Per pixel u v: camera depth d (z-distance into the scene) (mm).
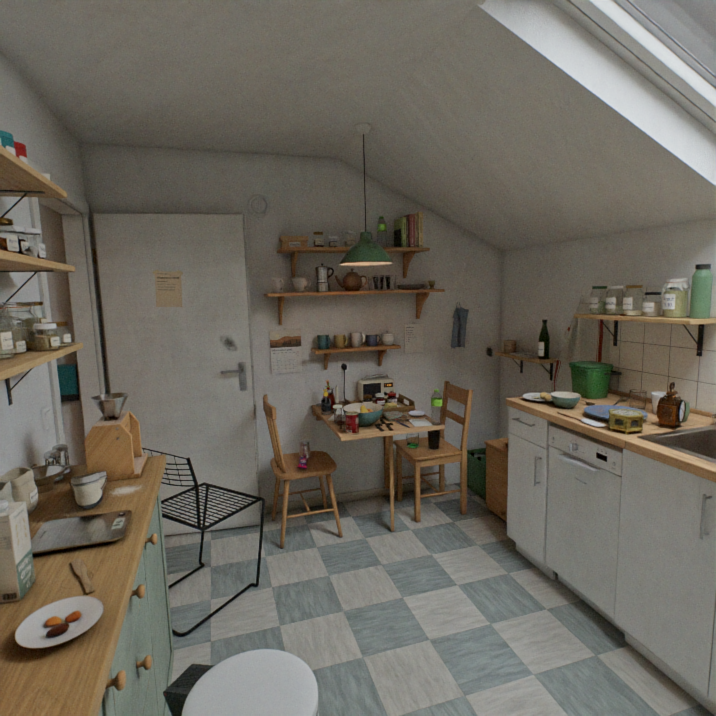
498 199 2767
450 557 2699
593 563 2104
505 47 1611
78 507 1407
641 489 1827
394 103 2224
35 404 1789
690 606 1663
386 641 2064
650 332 2419
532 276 3286
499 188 2628
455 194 2942
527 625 2140
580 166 2110
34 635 859
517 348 3502
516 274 3456
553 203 2544
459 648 2013
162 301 2832
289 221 3112
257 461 3095
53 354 1384
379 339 3273
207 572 2615
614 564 1989
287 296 3168
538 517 2442
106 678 806
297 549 2826
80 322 2749
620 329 2596
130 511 1332
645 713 1685
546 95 1757
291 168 3075
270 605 2323
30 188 1475
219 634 2133
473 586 2430
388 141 2618
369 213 3265
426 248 3185
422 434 3595
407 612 2247
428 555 2725
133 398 2870
